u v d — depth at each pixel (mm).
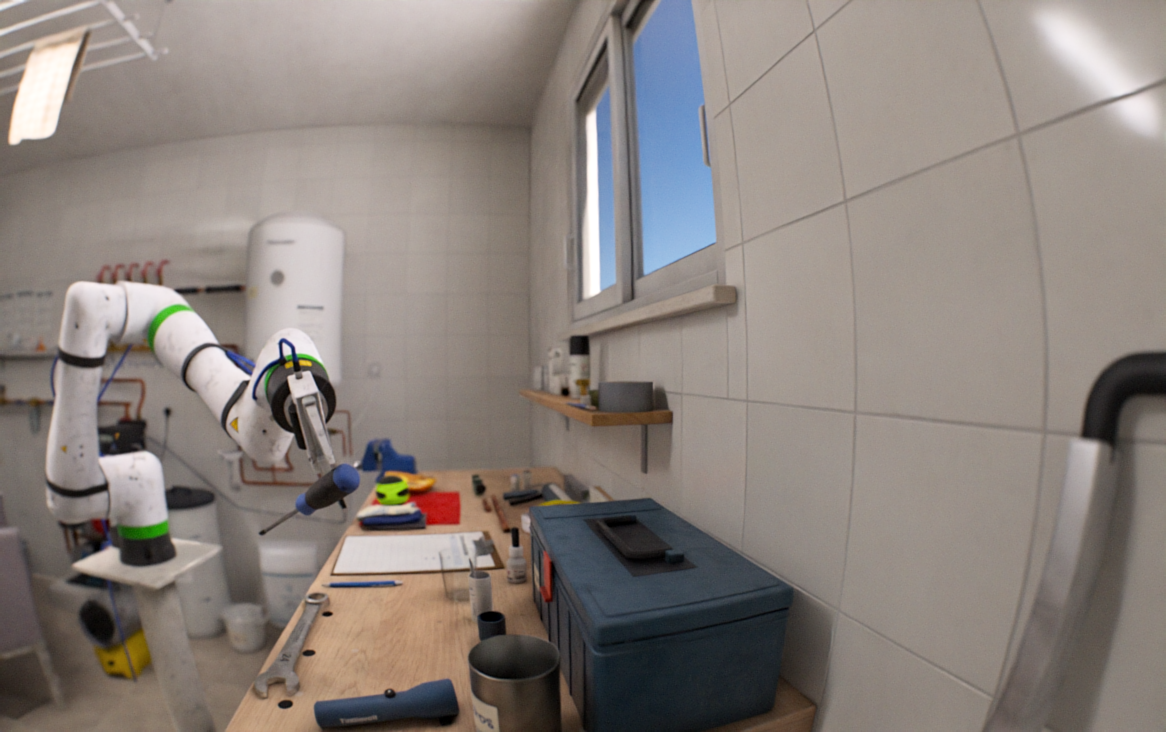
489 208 2489
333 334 2022
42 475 1877
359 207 2343
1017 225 255
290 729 386
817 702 441
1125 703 144
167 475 2099
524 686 385
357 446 2344
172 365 789
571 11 1554
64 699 999
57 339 1921
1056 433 232
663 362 901
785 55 495
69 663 1241
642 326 1001
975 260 296
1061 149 210
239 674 1570
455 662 567
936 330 339
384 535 1047
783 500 547
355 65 1782
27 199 1829
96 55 1200
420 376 2415
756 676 432
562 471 1781
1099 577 186
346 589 758
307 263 1890
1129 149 163
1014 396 266
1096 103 177
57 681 997
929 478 342
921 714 304
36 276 1871
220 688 1443
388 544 988
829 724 414
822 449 483
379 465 1613
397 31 1592
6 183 1772
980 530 287
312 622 613
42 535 1858
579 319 1541
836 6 395
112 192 1998
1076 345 217
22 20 842
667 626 410
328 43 1590
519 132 2520
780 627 437
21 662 1103
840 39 401
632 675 403
